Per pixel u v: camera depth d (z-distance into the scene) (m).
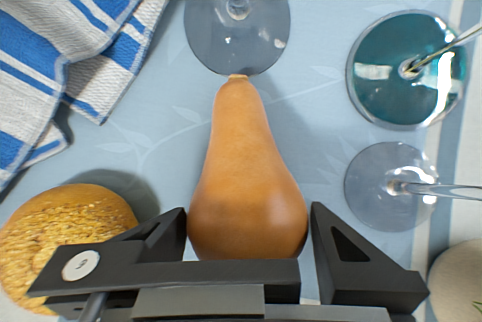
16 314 0.172
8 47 0.145
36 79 0.152
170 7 0.178
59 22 0.154
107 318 0.083
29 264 0.136
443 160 0.185
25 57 0.147
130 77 0.172
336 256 0.108
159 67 0.177
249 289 0.079
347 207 0.180
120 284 0.082
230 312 0.075
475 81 0.187
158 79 0.177
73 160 0.173
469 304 0.149
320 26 0.182
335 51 0.182
